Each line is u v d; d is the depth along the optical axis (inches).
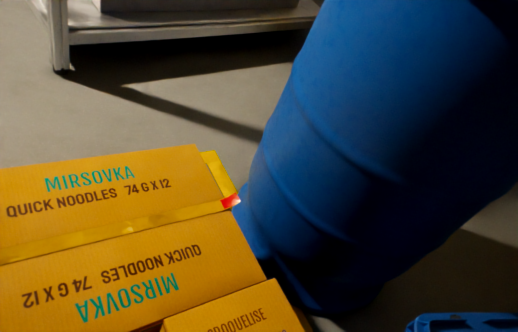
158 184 27.85
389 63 21.91
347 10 23.76
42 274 21.59
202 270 24.54
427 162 23.68
